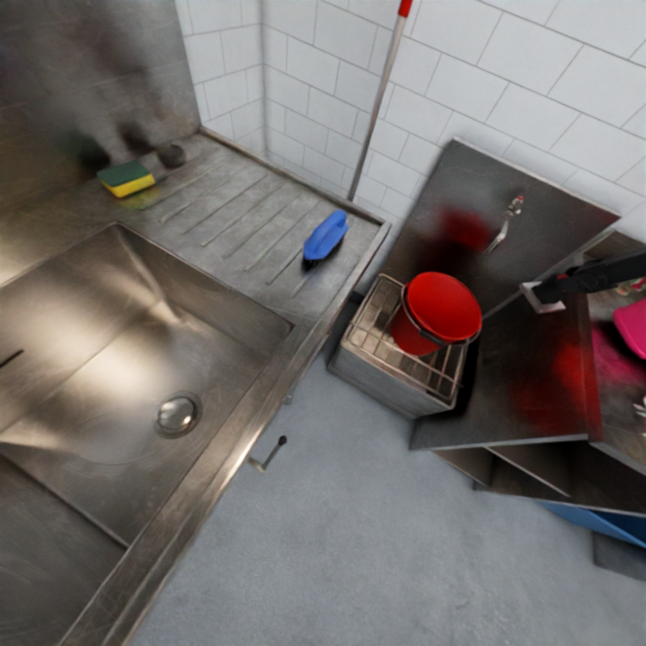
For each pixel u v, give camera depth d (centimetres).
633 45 54.9
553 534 121.6
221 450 38.7
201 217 61.4
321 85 88.2
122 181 58.2
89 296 59.5
